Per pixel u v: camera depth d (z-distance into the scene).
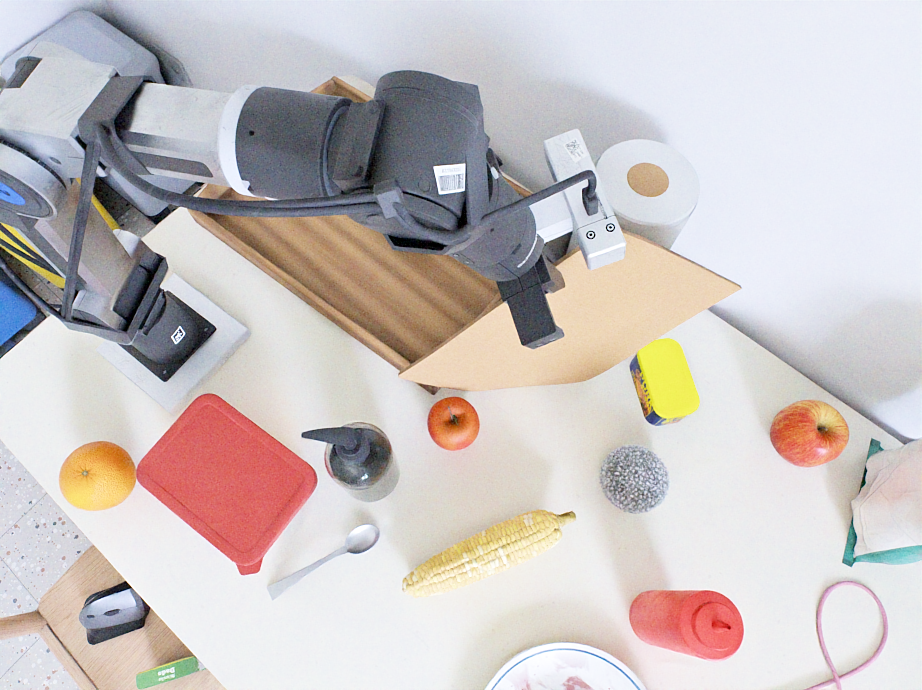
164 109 0.316
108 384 0.732
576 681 0.607
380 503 0.681
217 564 0.653
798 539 0.669
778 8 0.465
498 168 0.433
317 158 0.288
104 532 0.664
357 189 0.293
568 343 0.622
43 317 1.574
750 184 0.611
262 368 0.742
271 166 0.296
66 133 0.314
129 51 1.370
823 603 0.639
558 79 0.682
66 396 0.725
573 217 0.379
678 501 0.685
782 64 0.497
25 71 0.349
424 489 0.687
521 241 0.377
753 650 0.625
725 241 0.694
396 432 0.713
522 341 0.403
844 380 0.730
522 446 0.708
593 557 0.660
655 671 0.617
